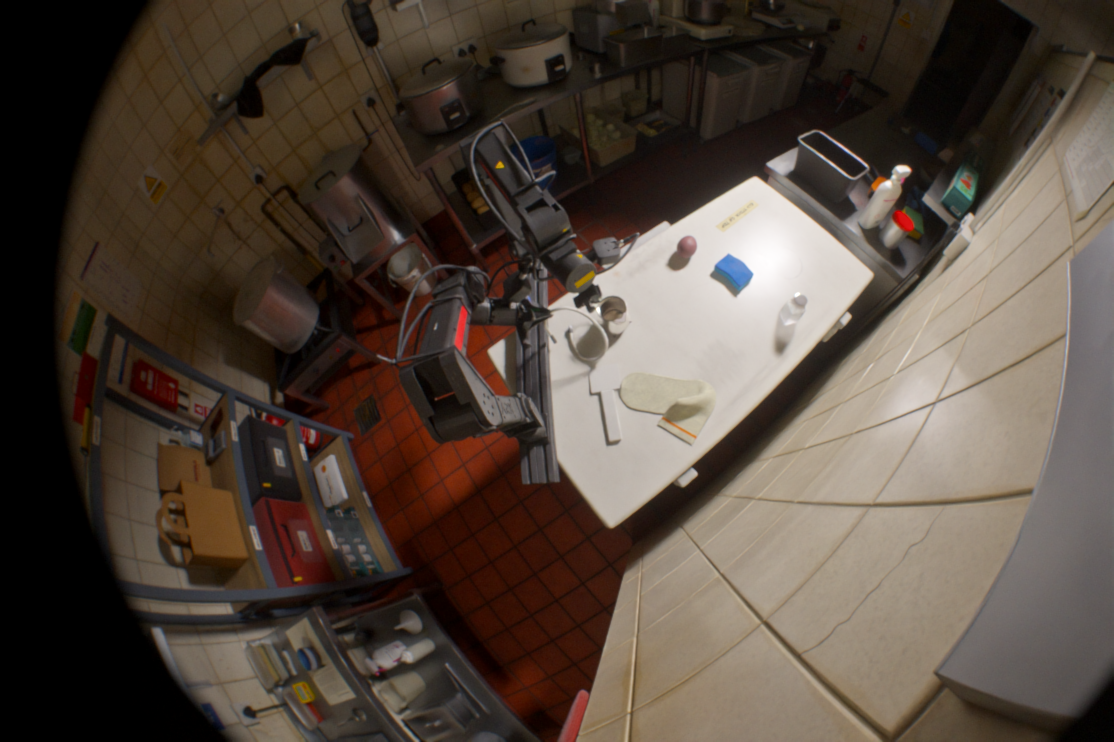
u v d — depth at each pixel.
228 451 0.609
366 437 1.548
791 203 1.121
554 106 2.081
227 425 0.652
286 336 1.194
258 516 0.649
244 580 0.401
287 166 1.075
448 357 0.362
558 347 0.886
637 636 0.362
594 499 0.719
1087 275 0.104
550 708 0.939
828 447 0.541
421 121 1.185
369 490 1.412
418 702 0.704
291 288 1.194
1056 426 0.085
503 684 0.988
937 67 3.756
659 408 0.810
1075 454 0.063
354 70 1.034
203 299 0.946
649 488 0.730
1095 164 0.140
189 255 0.755
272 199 1.077
